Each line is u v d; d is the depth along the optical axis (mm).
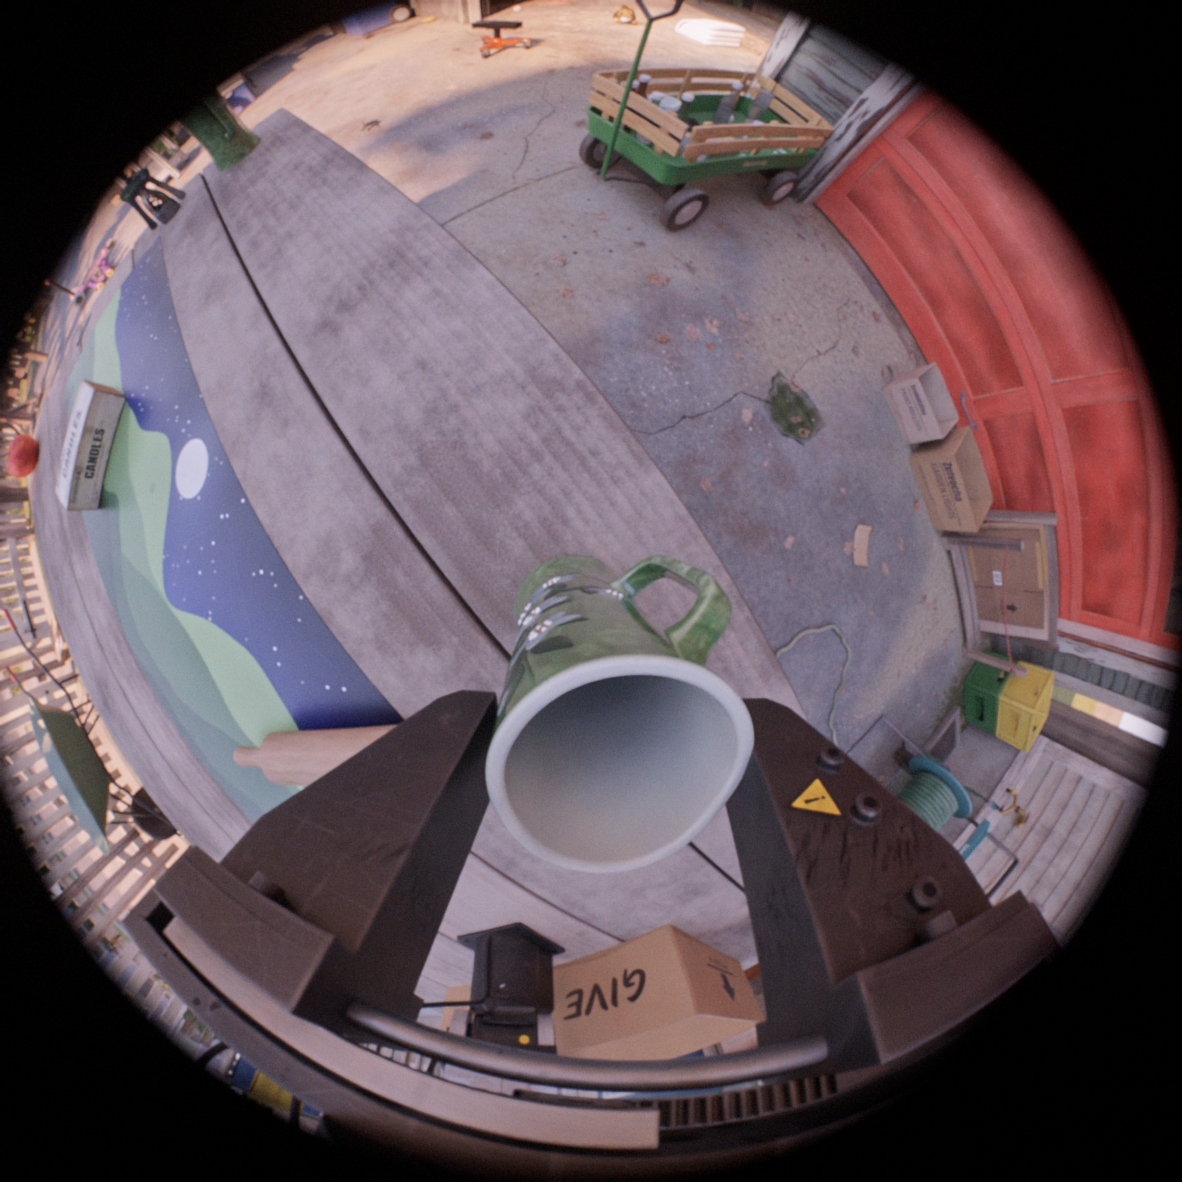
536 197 819
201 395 171
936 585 1172
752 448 1015
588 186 821
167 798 218
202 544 190
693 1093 436
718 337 953
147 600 188
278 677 211
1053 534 620
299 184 141
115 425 152
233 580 198
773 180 704
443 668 221
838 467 1047
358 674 216
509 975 211
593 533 216
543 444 206
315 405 188
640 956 257
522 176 793
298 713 216
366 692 218
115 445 158
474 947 266
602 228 861
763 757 65
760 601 1089
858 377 1003
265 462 189
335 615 210
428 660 219
